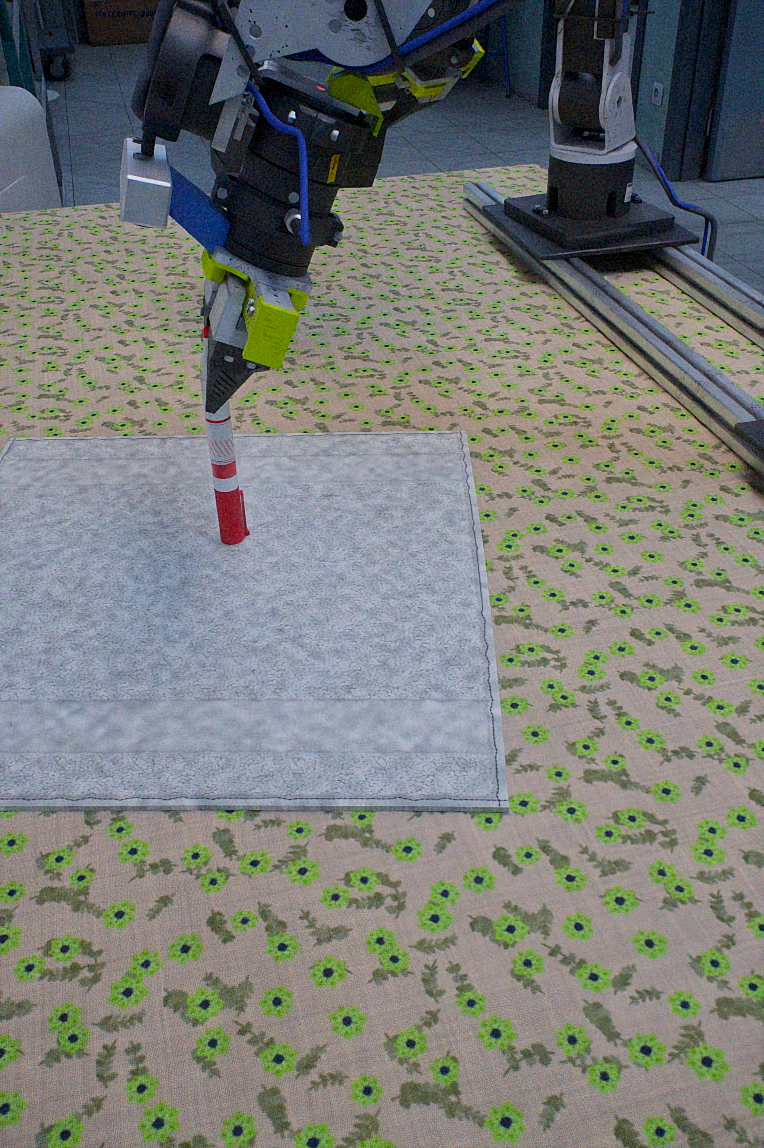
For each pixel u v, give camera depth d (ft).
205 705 2.009
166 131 1.967
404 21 1.800
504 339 3.412
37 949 1.595
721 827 1.763
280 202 1.977
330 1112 1.386
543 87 17.489
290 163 1.944
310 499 2.609
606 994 1.518
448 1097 1.400
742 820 1.774
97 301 3.745
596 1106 1.387
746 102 13.561
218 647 2.149
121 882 1.693
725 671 2.081
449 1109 1.387
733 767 1.872
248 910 1.645
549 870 1.697
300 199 1.867
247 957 1.577
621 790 1.833
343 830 1.772
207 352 2.189
